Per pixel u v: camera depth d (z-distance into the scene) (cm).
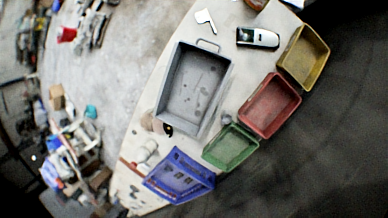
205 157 50.6
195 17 38.4
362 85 10.8
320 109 26.4
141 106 56.0
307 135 27.3
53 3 124.2
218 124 49.4
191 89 47.3
